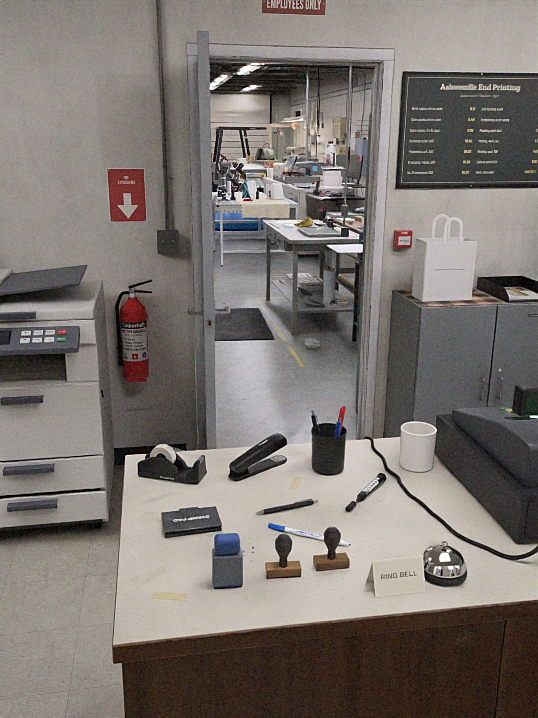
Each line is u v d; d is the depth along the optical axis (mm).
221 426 4286
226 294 7928
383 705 1223
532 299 3503
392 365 3789
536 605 1183
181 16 3192
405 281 3748
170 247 3439
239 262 9990
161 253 3440
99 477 2995
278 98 20771
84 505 3021
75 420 2903
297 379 5136
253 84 18311
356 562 1276
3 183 3269
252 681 1161
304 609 1149
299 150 17994
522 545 1336
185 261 3517
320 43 3325
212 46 3249
